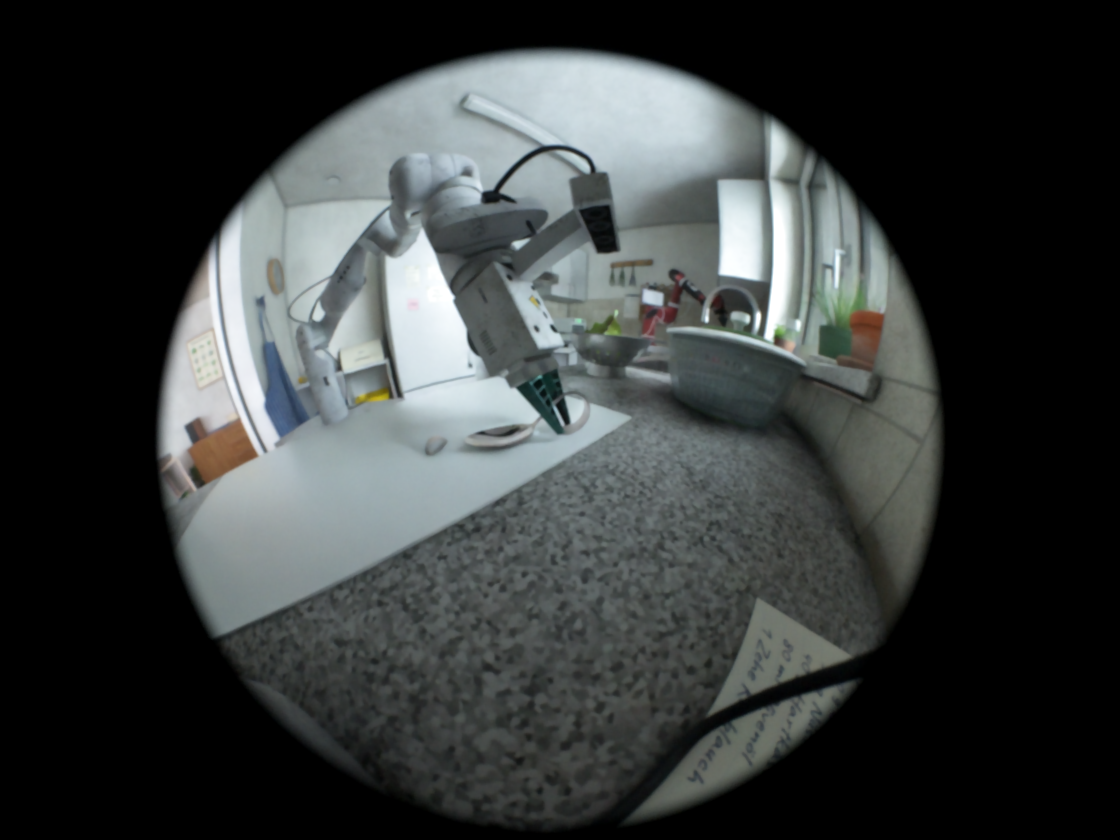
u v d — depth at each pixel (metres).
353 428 0.222
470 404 0.288
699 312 1.648
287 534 0.073
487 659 0.053
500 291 0.131
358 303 1.106
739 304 1.266
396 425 0.228
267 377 0.509
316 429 0.428
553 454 0.177
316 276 0.743
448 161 0.088
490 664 0.052
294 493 0.106
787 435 0.230
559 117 0.340
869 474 0.063
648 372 0.577
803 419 0.241
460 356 1.442
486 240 0.109
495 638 0.061
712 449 0.191
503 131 0.427
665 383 0.458
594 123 0.366
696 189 0.734
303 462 0.146
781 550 0.079
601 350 0.407
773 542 0.086
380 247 0.257
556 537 0.109
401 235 0.208
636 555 0.097
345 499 0.114
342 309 0.332
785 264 0.478
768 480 0.140
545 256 0.127
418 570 0.084
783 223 0.356
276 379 0.554
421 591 0.074
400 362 1.142
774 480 0.139
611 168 0.757
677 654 0.051
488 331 0.150
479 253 0.120
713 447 0.195
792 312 0.571
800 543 0.078
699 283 1.508
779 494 0.122
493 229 0.101
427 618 0.064
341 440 0.192
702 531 0.105
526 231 0.117
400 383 1.243
